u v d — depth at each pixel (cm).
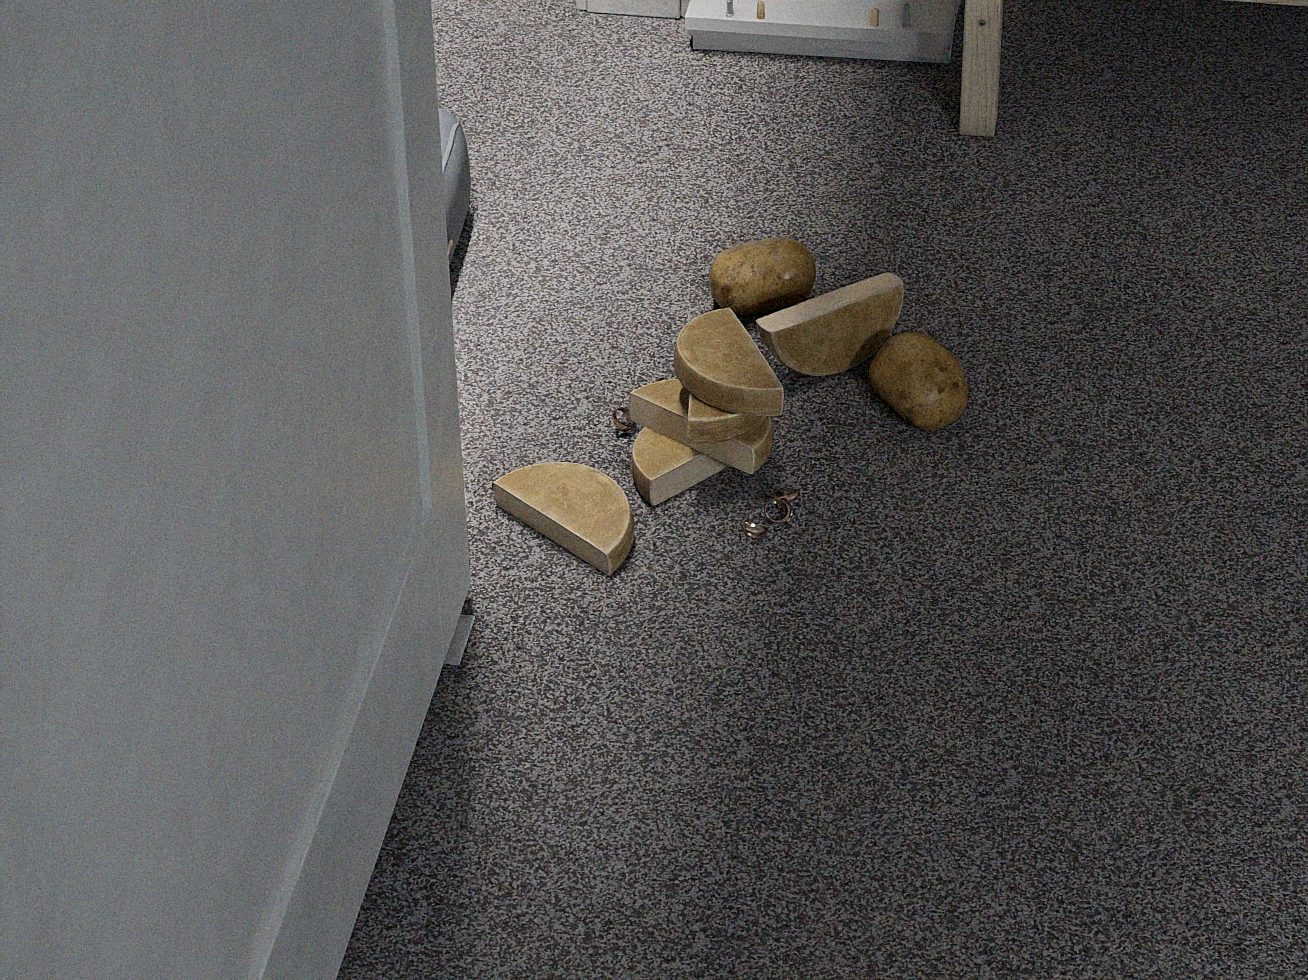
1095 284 311.6
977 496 287.3
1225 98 336.5
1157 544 281.8
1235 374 300.3
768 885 251.3
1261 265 313.5
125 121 178.7
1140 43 345.1
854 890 250.7
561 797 259.1
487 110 337.3
